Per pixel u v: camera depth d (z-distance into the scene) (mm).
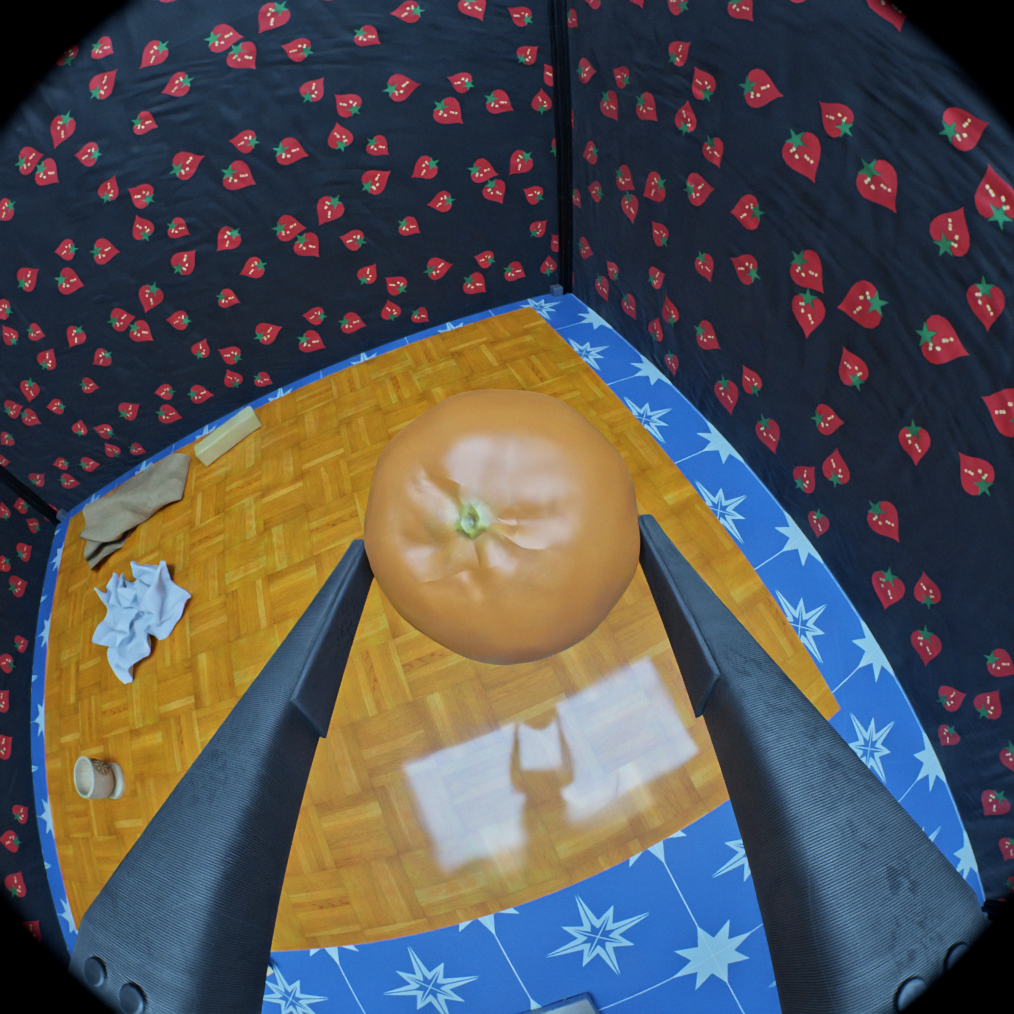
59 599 446
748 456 467
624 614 389
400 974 212
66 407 432
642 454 492
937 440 215
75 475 523
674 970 196
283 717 53
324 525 476
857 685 313
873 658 324
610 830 282
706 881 243
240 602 428
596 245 569
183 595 423
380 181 449
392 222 507
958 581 220
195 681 375
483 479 71
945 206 124
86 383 432
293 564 450
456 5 263
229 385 590
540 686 360
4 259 213
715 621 61
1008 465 154
